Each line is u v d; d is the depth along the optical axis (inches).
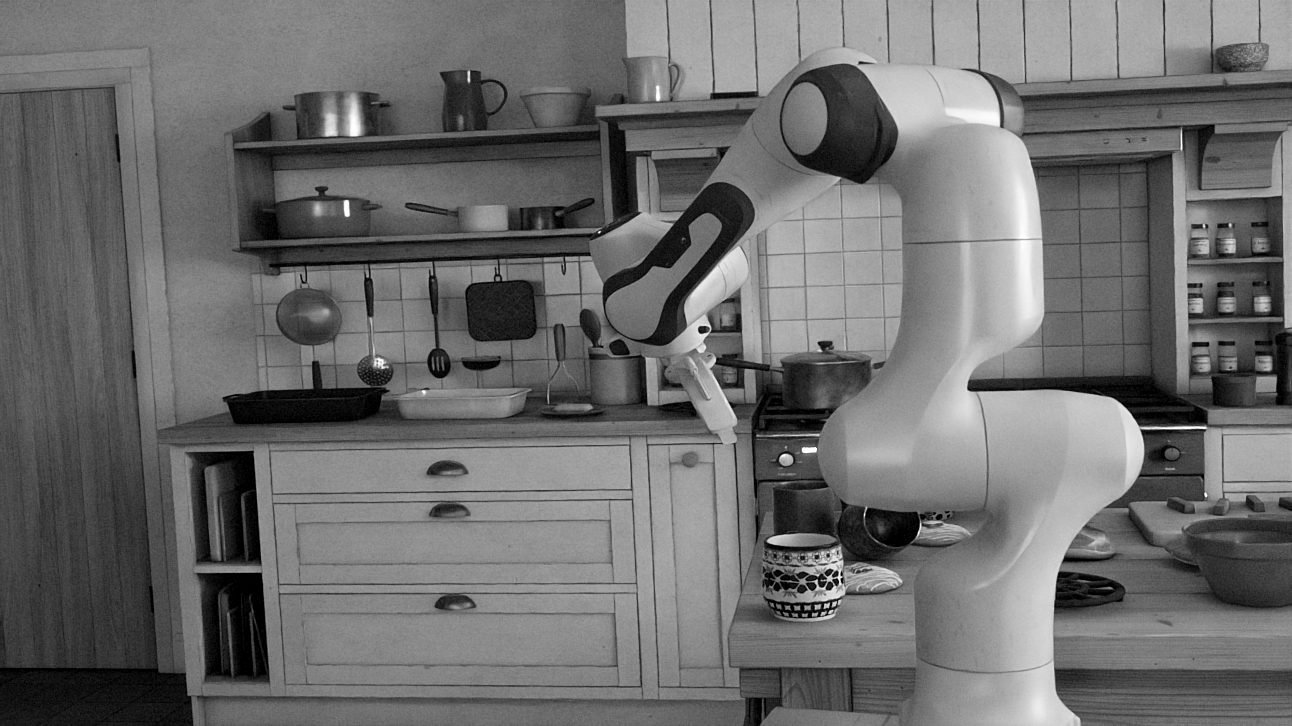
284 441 137.07
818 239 152.17
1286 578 59.11
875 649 58.07
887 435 44.20
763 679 64.39
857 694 60.38
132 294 163.49
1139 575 66.42
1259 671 57.99
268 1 158.87
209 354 163.25
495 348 158.11
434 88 157.04
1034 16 130.96
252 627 142.88
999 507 44.59
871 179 150.88
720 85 135.48
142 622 167.22
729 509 133.10
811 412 136.26
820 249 152.22
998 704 44.07
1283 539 62.93
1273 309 138.63
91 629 168.21
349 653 139.89
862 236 151.49
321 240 149.38
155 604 166.24
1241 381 125.86
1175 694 58.53
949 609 44.62
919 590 45.75
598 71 154.35
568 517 135.34
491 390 145.13
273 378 162.03
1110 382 147.35
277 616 140.29
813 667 58.51
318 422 140.51
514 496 135.92
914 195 44.60
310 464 138.52
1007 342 43.97
